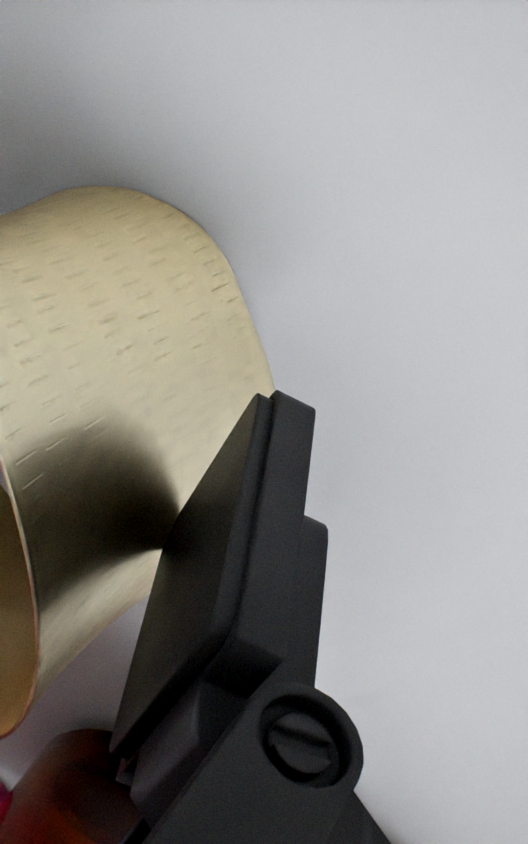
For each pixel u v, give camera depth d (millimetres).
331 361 130
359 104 114
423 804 157
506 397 123
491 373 123
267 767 72
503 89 108
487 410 125
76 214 119
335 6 110
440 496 132
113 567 112
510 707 143
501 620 137
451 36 107
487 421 126
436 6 106
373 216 120
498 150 111
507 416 124
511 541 131
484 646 140
